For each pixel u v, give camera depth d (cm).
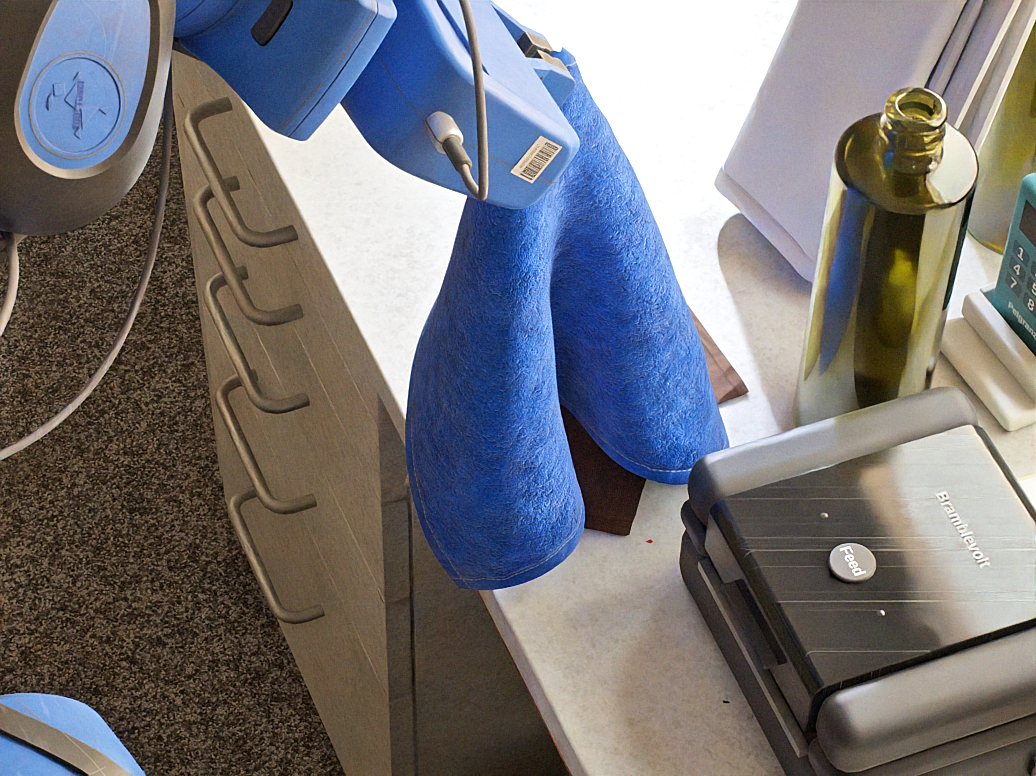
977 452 119.5
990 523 116.7
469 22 88.8
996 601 113.8
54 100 85.2
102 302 237.1
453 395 116.8
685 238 141.8
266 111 91.1
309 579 190.2
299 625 201.1
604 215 112.4
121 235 243.0
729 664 121.1
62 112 85.5
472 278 112.1
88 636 212.3
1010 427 132.3
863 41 132.8
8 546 218.3
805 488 117.8
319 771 204.2
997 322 134.5
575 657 123.0
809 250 137.1
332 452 167.0
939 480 118.3
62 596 215.0
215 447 226.0
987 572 114.9
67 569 216.8
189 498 222.2
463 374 115.4
